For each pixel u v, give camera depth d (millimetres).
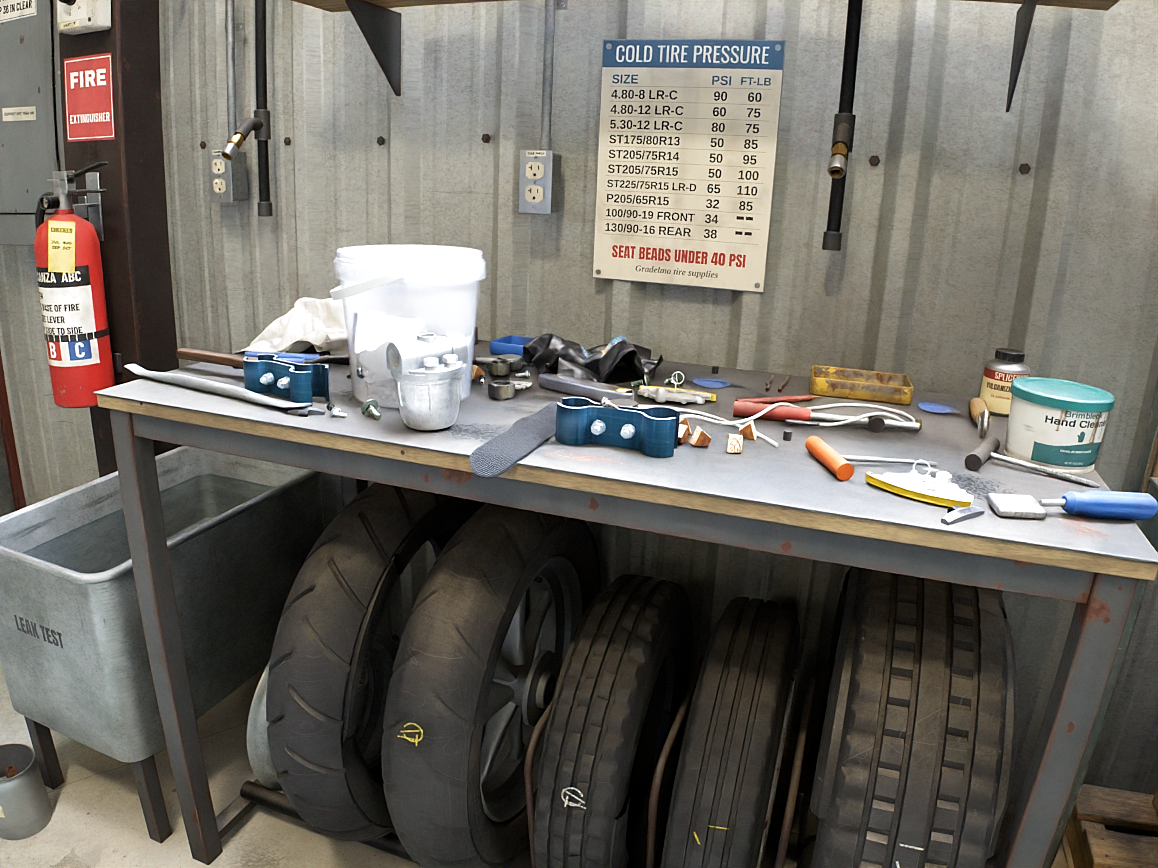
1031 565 736
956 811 814
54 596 1194
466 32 1410
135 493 1095
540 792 1031
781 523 791
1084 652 735
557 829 1022
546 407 1027
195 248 1734
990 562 748
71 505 1460
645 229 1372
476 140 1458
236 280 1709
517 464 863
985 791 814
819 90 1251
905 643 916
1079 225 1182
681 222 1350
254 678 1853
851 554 791
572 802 1020
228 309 1719
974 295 1262
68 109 1513
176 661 1198
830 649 1387
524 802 1310
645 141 1331
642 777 1456
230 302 1716
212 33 1544
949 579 765
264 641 1554
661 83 1297
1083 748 760
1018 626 1377
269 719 1080
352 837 1193
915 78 1178
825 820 877
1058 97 1125
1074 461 903
